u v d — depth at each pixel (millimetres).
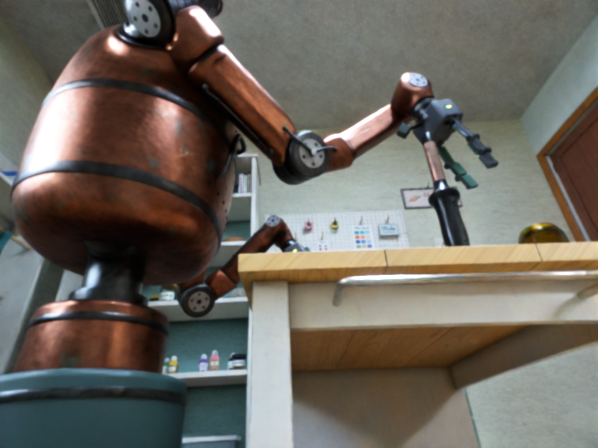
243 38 2116
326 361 1290
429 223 2329
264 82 2366
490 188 2454
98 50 739
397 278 558
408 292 655
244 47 2162
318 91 2440
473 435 1336
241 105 754
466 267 628
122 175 610
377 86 2429
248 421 1542
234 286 1221
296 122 2660
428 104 903
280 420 542
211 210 710
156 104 683
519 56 2299
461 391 1403
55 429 471
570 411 1832
